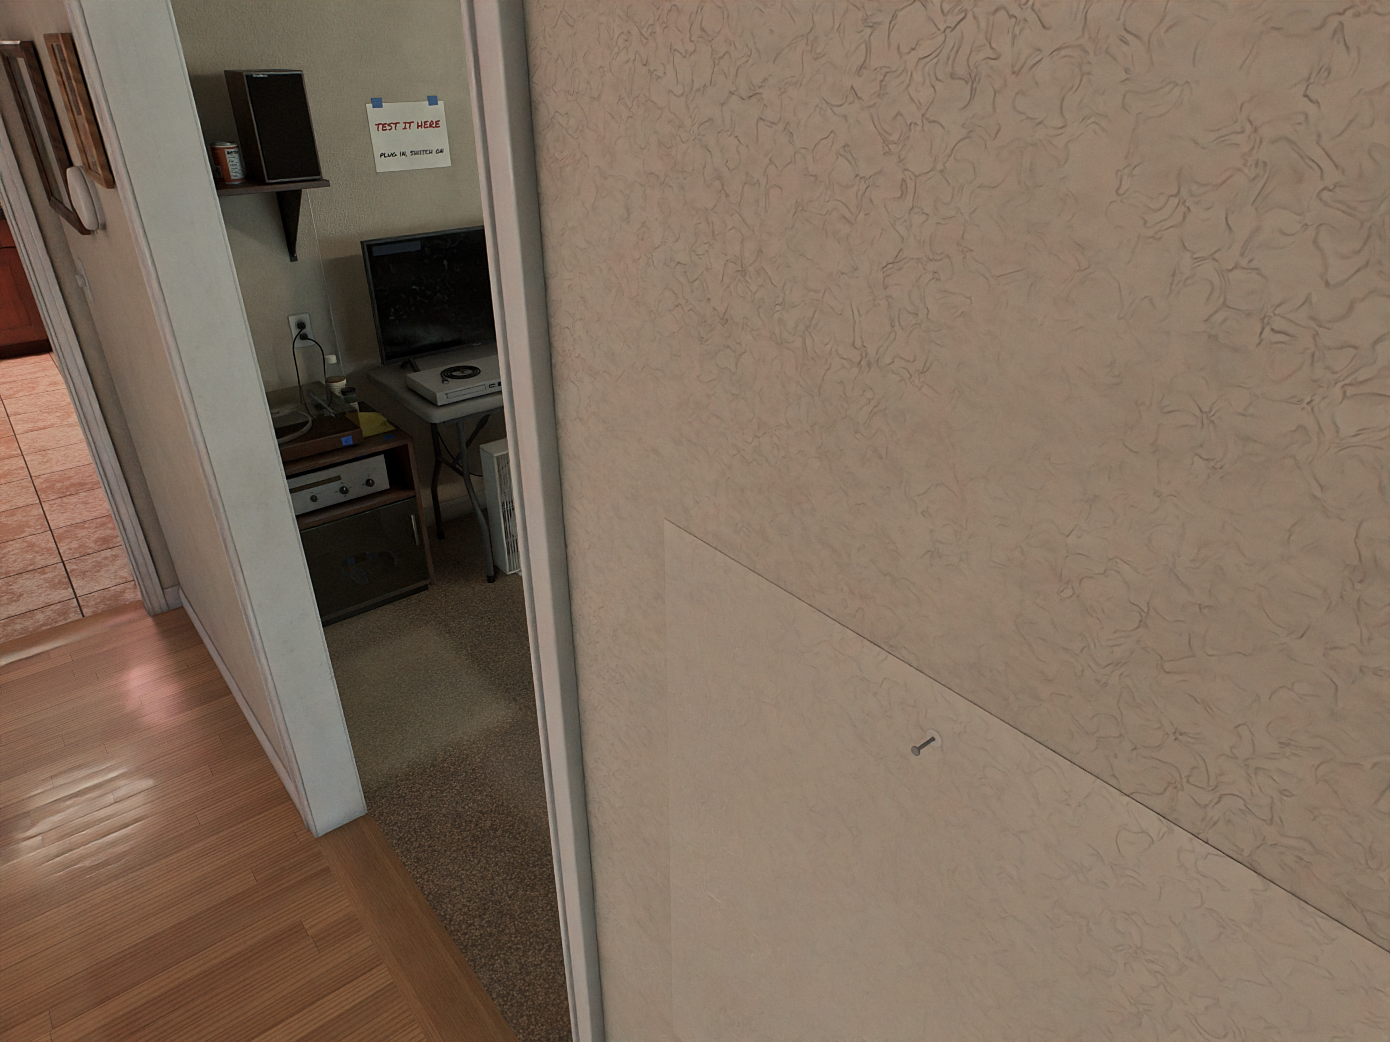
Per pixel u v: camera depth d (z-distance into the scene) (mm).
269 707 2259
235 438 1782
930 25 299
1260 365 253
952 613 372
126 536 3011
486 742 2594
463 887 2150
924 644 390
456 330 3252
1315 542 256
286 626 2005
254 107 2543
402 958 1977
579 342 538
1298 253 238
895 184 329
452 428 3653
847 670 436
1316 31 220
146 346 1992
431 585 3281
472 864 2210
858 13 319
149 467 2755
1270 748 285
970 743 386
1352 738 264
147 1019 1858
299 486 2880
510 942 2019
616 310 497
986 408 329
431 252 3084
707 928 650
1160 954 342
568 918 869
